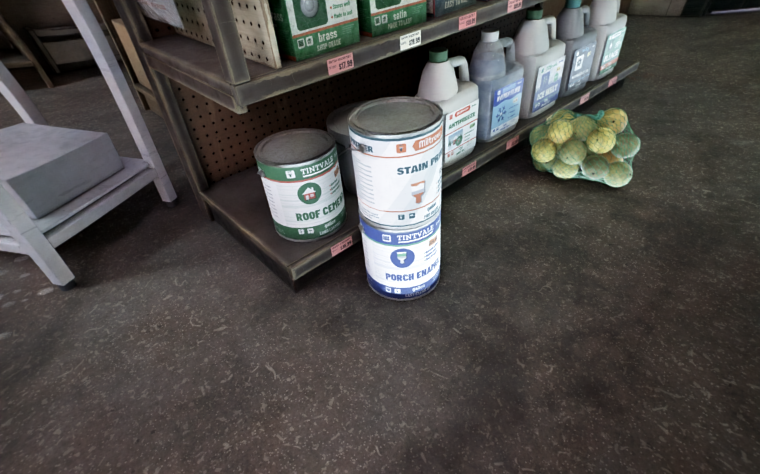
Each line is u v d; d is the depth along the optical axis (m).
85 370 0.837
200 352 0.849
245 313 0.921
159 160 1.205
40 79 2.222
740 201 1.112
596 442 0.663
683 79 1.772
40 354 0.879
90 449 0.716
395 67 1.462
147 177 1.176
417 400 0.734
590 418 0.692
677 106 1.580
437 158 0.758
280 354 0.830
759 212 1.073
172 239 1.153
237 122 1.157
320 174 0.863
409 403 0.731
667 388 0.726
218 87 0.712
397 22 0.863
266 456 0.679
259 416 0.733
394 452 0.669
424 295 0.924
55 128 1.151
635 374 0.748
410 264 0.856
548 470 0.635
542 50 1.261
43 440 0.740
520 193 1.212
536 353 0.793
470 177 1.261
